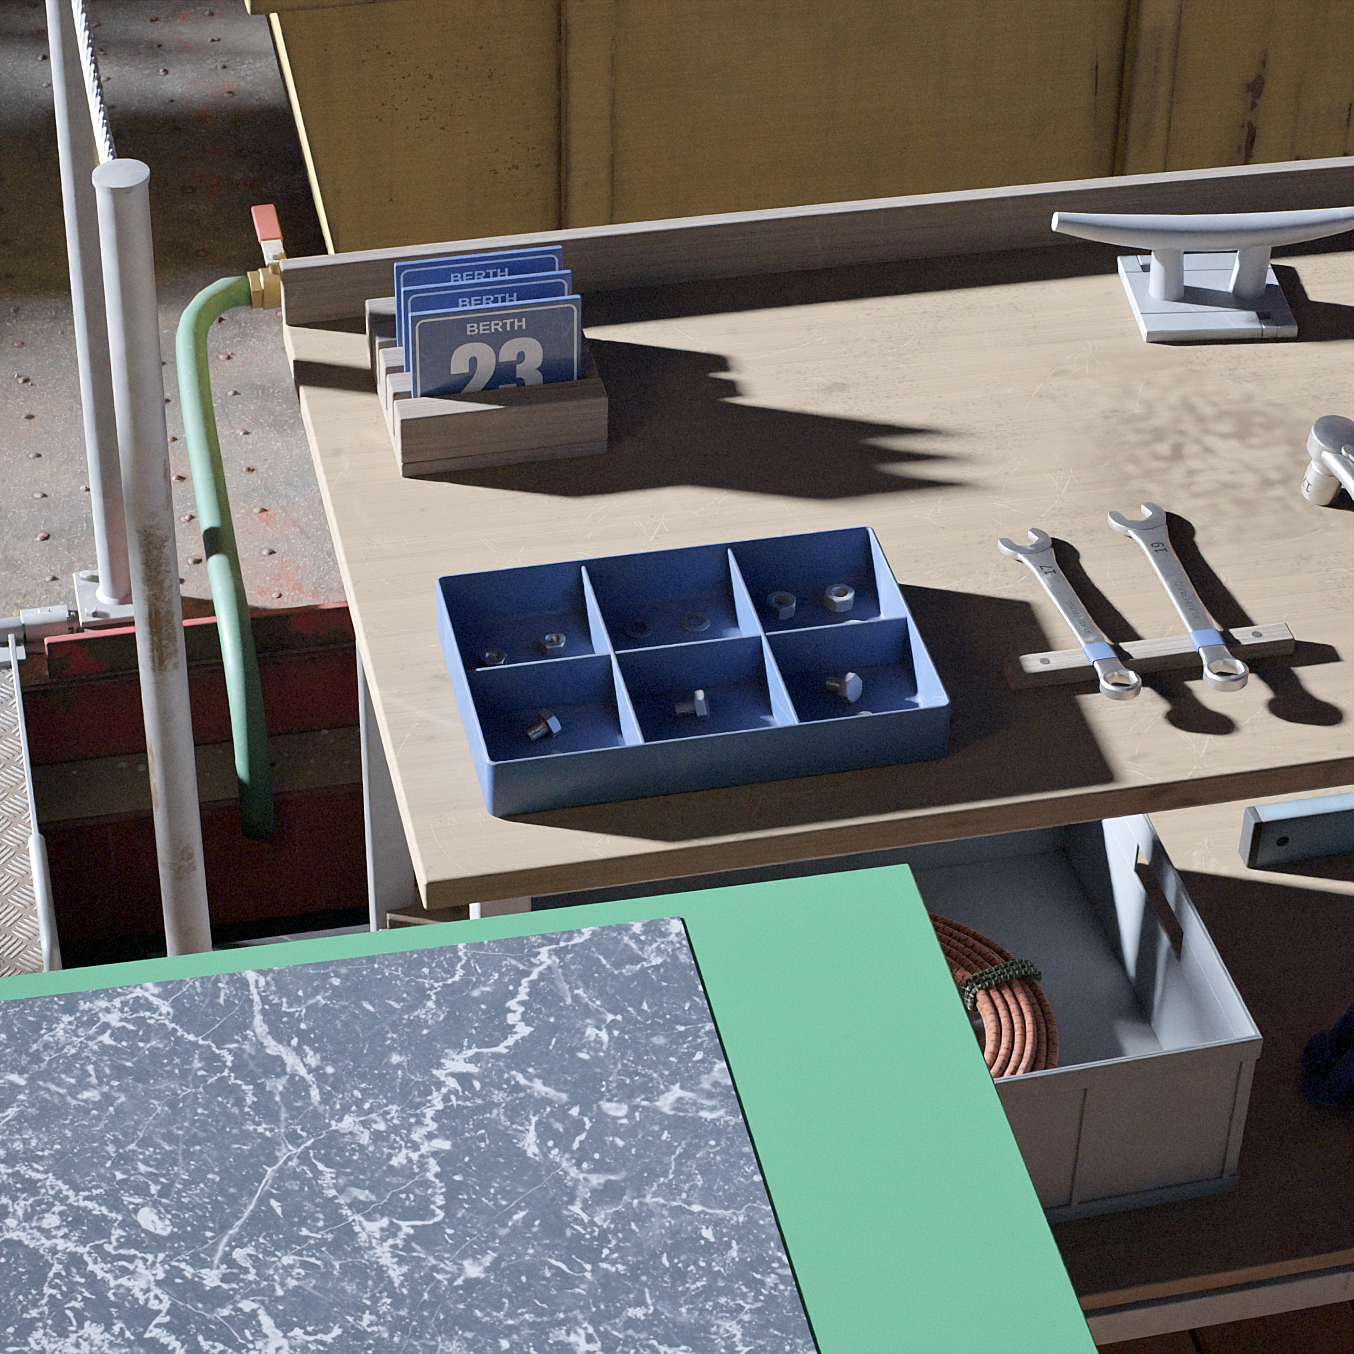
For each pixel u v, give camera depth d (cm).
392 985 198.9
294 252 427.5
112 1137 189.1
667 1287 181.6
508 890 220.4
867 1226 185.3
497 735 229.1
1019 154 372.5
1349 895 301.4
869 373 263.6
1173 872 277.6
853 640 233.6
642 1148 189.4
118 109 454.8
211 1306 179.9
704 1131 190.4
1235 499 251.9
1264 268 269.8
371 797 290.0
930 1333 179.6
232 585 360.9
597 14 347.8
